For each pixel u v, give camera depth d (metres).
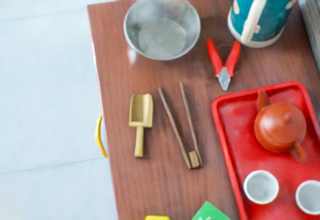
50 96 1.934
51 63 1.977
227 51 1.127
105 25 1.140
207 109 1.083
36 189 1.822
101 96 1.087
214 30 1.142
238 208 1.002
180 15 1.124
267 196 1.008
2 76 1.955
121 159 1.045
